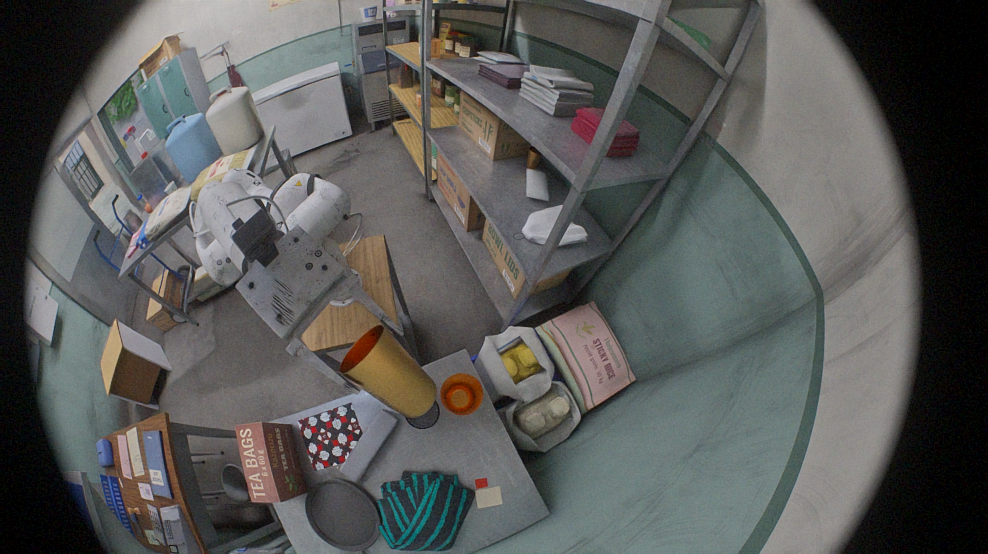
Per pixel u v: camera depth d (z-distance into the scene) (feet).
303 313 0.777
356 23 4.686
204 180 2.252
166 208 1.992
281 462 1.194
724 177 1.615
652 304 3.211
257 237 0.584
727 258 1.909
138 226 2.076
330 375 0.816
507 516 1.402
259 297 0.707
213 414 3.333
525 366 3.513
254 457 1.062
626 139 1.867
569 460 2.376
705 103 1.341
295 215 1.405
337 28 4.890
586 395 3.548
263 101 4.728
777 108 0.688
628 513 0.960
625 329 3.907
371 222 5.889
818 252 0.808
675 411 1.832
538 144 1.990
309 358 0.797
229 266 0.873
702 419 1.339
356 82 7.239
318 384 4.098
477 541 1.293
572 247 3.394
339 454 1.494
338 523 1.201
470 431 1.689
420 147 6.671
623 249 3.422
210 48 2.494
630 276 3.468
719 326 2.201
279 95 4.939
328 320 2.166
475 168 4.004
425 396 0.973
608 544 0.793
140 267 4.255
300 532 1.121
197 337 4.000
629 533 0.785
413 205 6.234
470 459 1.595
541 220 3.298
